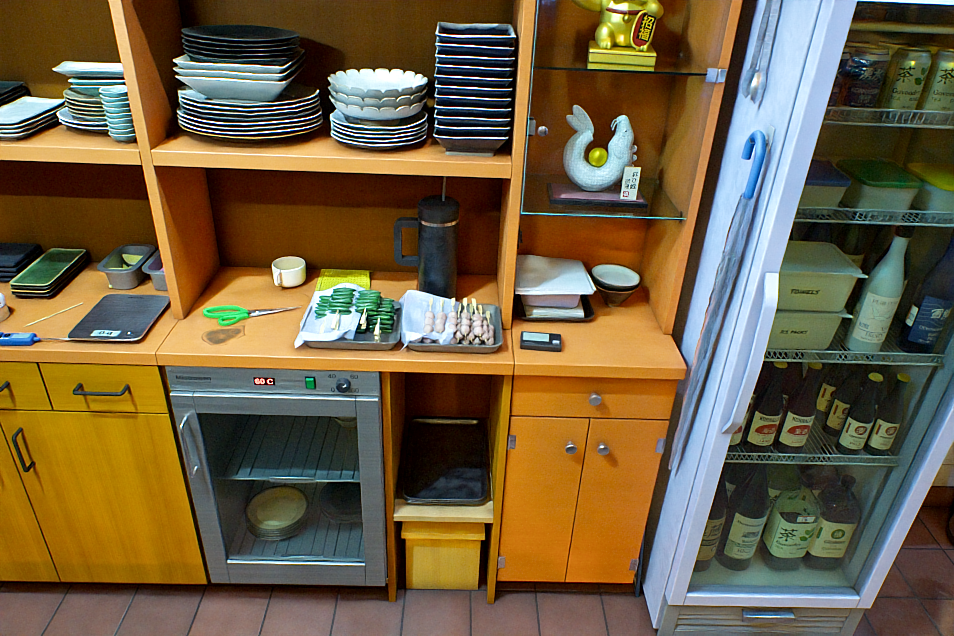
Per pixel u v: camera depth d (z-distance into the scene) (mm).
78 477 1808
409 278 1995
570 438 1796
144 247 1956
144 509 1868
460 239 1978
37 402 1686
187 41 1541
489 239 1979
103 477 1809
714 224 1630
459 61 1468
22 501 1848
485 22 1691
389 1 1665
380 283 1961
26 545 1931
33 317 1727
